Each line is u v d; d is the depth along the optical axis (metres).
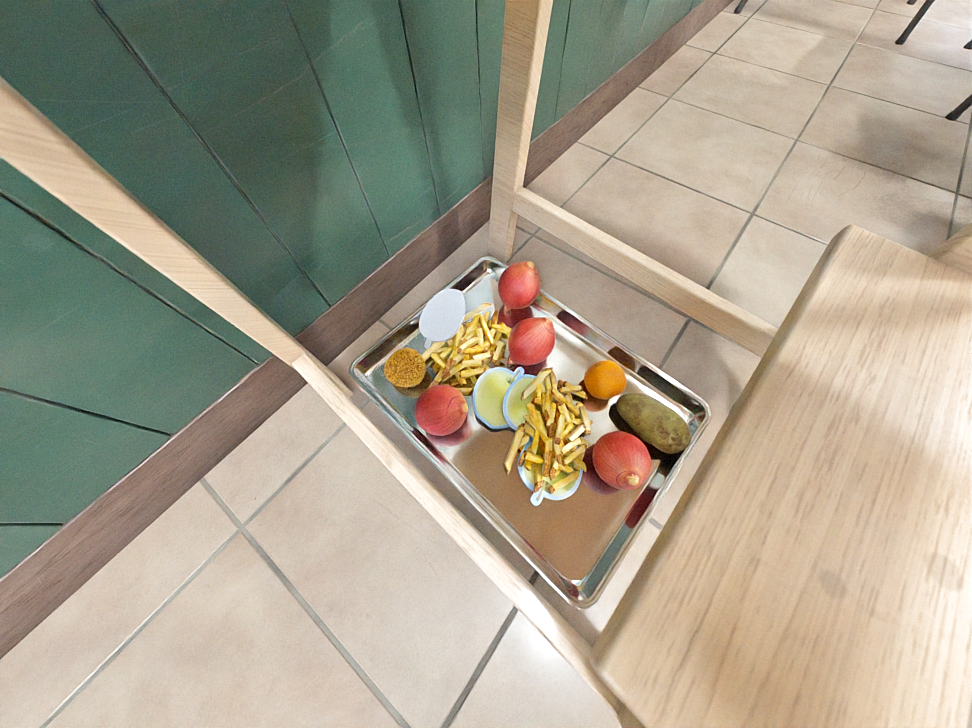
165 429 0.366
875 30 1.060
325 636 0.365
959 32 1.049
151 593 0.383
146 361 0.314
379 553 0.400
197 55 0.234
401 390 0.497
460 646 0.360
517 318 0.556
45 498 0.309
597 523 0.413
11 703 0.341
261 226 0.329
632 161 0.754
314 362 0.358
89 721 0.334
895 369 0.192
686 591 0.144
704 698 0.128
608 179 0.725
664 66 0.959
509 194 0.478
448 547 0.403
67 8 0.185
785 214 0.669
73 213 0.227
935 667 0.131
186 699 0.341
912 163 0.743
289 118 0.299
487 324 0.550
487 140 0.532
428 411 0.410
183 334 0.327
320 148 0.334
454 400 0.417
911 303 0.213
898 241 0.633
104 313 0.270
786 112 0.843
